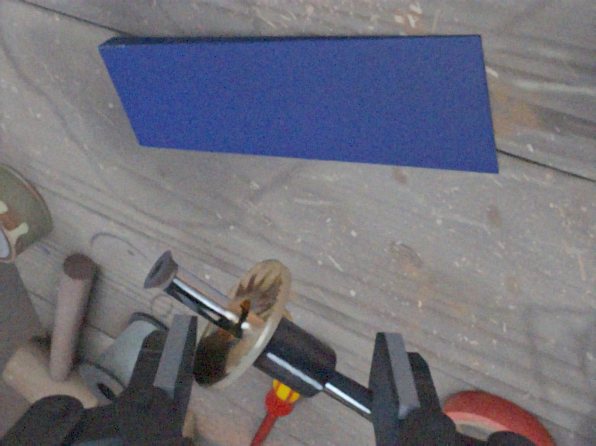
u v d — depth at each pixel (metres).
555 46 0.316
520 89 0.337
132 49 0.452
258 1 0.392
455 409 0.483
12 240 0.652
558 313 0.406
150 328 0.687
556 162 0.350
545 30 0.314
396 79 0.368
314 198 0.462
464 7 0.328
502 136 0.358
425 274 0.447
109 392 0.685
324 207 0.462
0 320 1.072
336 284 0.503
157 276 0.187
